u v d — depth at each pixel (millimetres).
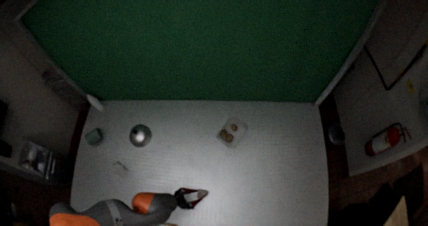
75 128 1972
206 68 928
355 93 1347
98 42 742
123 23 653
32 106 1205
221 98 1195
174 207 704
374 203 667
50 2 446
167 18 644
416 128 495
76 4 507
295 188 897
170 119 1192
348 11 453
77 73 981
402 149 633
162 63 903
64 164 1330
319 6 491
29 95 1152
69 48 753
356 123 1333
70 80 1030
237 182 963
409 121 580
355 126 1349
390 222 448
